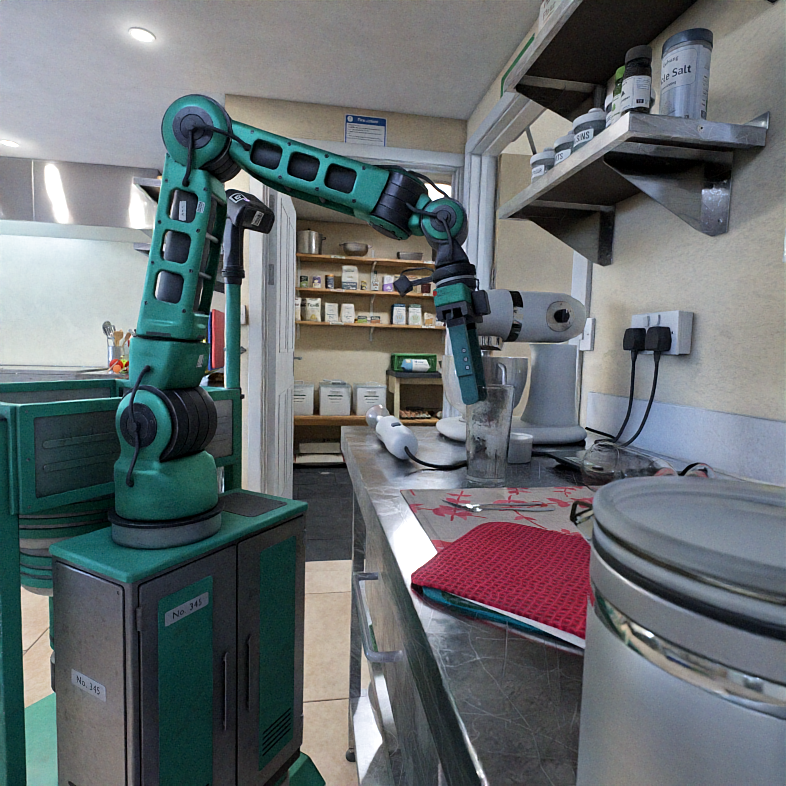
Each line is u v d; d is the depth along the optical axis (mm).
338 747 1398
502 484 773
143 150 2938
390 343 5005
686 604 163
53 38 1873
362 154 2354
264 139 771
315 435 4957
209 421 856
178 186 771
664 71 852
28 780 1011
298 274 4791
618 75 849
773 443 799
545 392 1184
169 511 790
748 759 154
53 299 3657
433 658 334
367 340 4964
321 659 1792
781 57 804
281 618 988
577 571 447
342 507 3513
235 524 905
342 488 3990
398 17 1699
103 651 737
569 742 262
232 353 1158
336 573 2480
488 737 264
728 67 907
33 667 1702
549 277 2406
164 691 758
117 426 809
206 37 1840
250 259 2310
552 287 2412
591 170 1013
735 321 884
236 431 1153
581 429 1159
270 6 1662
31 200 3141
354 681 1337
